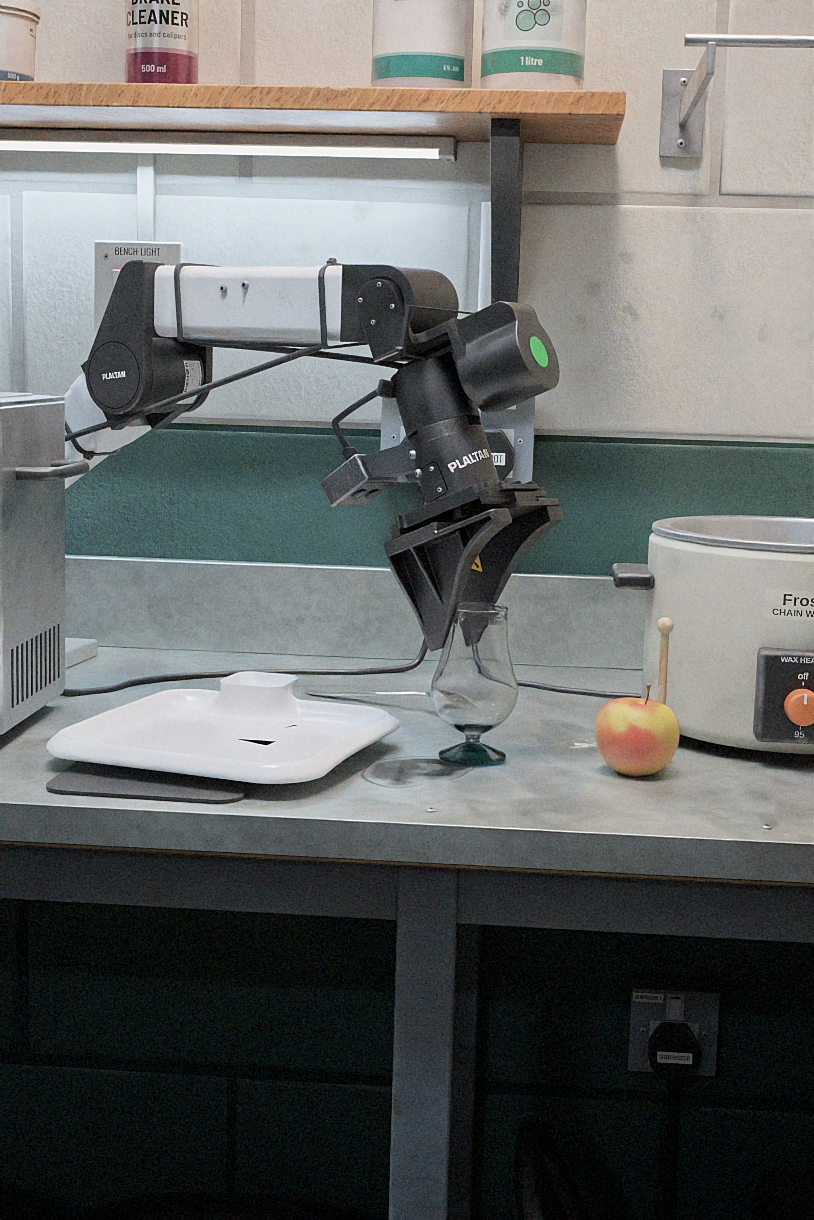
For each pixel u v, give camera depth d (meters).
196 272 1.343
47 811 1.118
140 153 1.634
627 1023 1.735
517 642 1.668
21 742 1.289
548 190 1.622
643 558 1.664
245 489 1.688
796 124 1.593
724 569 1.281
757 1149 1.742
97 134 1.595
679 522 1.419
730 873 1.085
